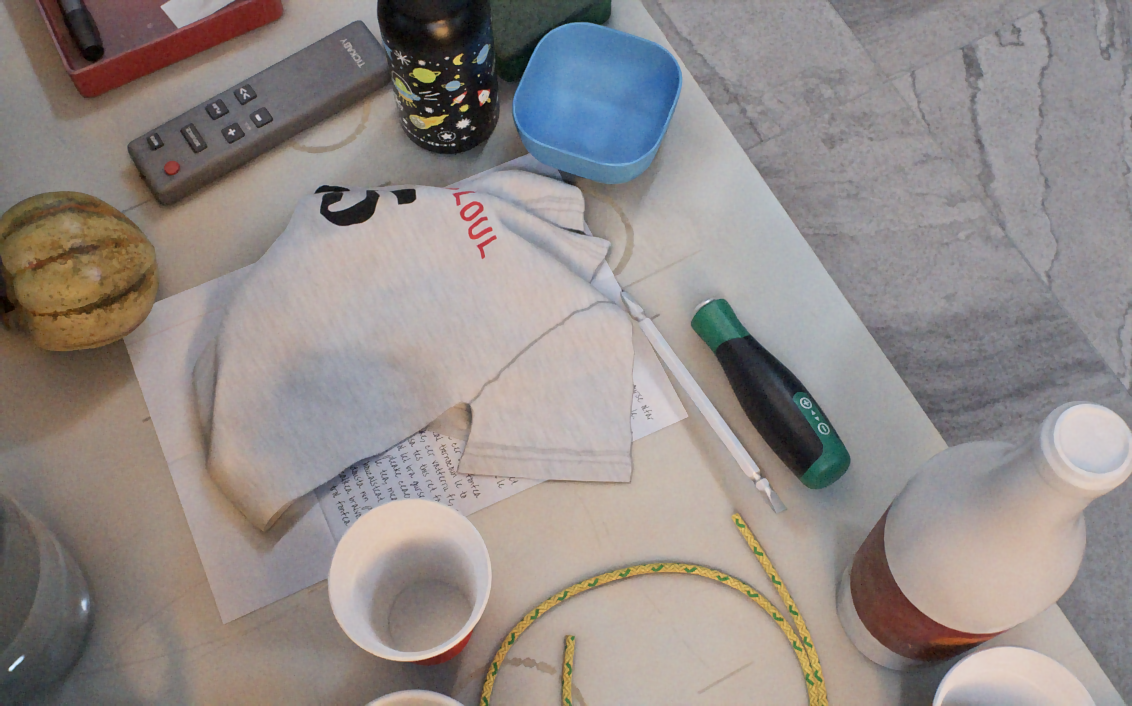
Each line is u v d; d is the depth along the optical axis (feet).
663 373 2.498
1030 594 1.715
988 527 1.659
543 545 2.364
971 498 1.682
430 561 2.250
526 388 2.460
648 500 2.397
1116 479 1.453
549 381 2.478
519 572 2.344
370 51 2.733
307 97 2.686
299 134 2.723
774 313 2.551
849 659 2.279
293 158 2.699
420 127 2.616
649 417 2.462
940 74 5.732
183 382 2.495
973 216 5.441
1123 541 4.874
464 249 2.493
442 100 2.506
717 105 5.670
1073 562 1.720
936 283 5.315
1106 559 4.846
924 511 1.764
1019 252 5.375
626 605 2.319
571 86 2.743
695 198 2.657
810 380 2.493
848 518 2.382
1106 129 5.612
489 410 2.432
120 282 2.345
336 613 1.952
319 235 2.474
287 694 2.258
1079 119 5.634
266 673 2.273
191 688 2.263
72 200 2.349
